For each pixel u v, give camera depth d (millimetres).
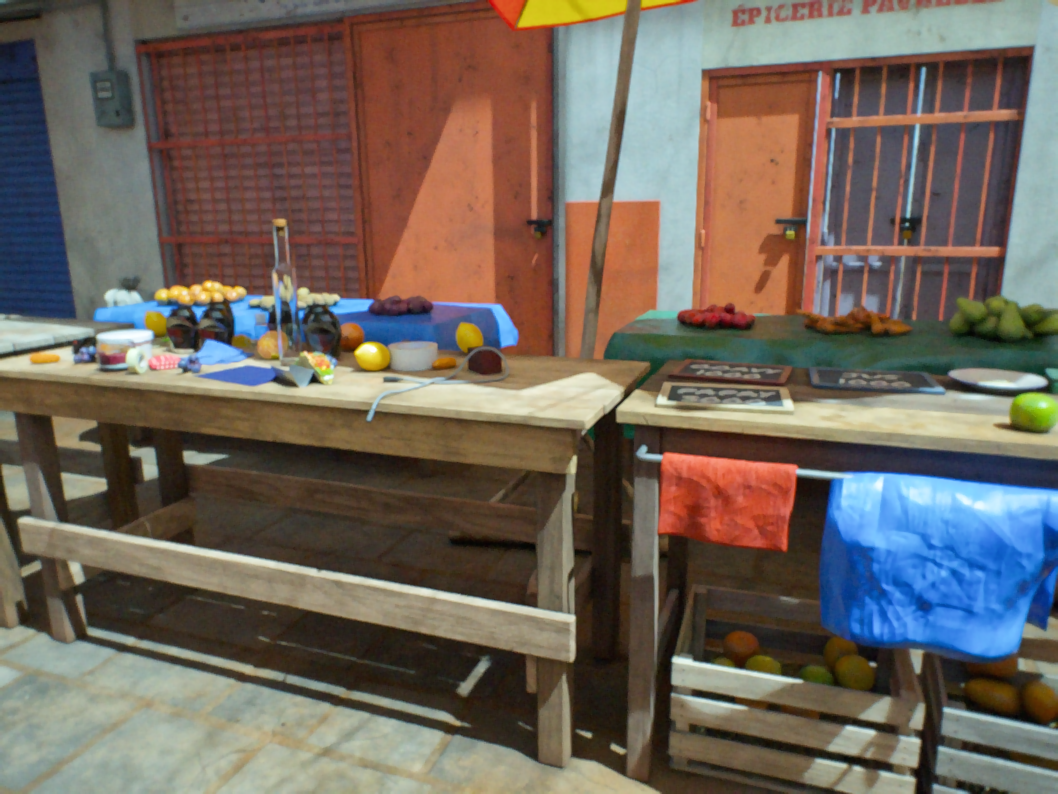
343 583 1592
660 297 4225
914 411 1285
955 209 3765
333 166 4918
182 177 5208
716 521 1246
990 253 3638
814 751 1445
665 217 4117
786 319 3211
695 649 1766
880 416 1256
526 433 1363
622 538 1874
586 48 4060
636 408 1323
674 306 4209
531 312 4566
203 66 5088
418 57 4449
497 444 1389
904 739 1356
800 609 1692
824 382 1477
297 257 5188
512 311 4608
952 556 1094
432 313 3364
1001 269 3644
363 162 4715
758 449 1279
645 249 4182
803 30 3687
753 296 4089
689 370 1601
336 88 4798
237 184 5208
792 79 3778
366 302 3806
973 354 2496
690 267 4131
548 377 1628
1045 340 2642
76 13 5171
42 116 5598
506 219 4487
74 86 5320
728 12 3783
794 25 3696
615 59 4021
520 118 4321
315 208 5037
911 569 1110
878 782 1390
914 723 1343
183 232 5470
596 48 4042
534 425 1340
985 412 1274
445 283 4721
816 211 3859
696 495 1248
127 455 2389
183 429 1651
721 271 4118
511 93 4306
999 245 3710
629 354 2869
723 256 4096
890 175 3830
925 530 1100
